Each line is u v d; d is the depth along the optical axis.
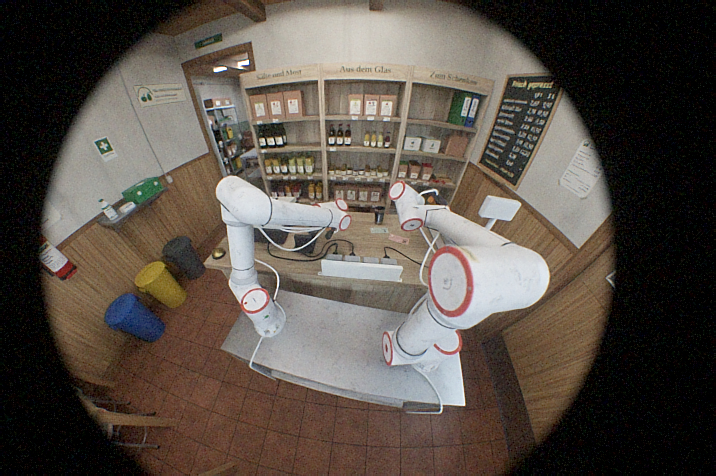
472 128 1.411
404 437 0.953
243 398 1.158
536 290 0.202
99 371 1.009
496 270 0.206
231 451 0.890
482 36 1.005
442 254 0.272
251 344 0.725
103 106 0.885
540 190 0.853
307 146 1.886
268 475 0.804
